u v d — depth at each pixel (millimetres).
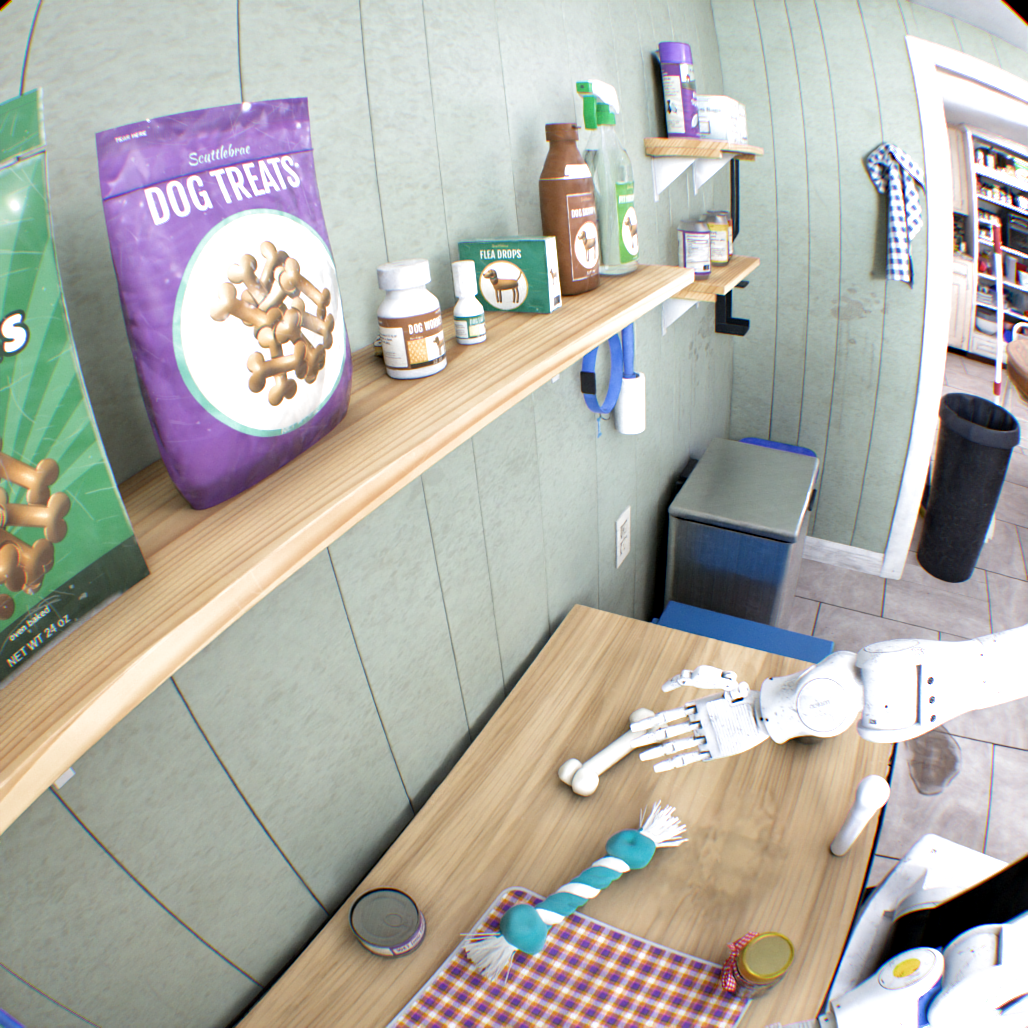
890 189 1347
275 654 581
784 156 1550
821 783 767
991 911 538
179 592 287
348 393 431
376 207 555
